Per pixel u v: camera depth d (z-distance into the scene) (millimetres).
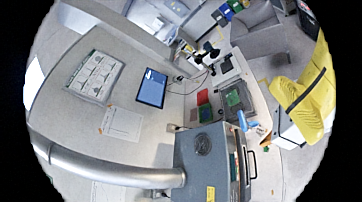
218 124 470
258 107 562
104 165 320
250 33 1009
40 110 320
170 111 1020
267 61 1389
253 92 623
